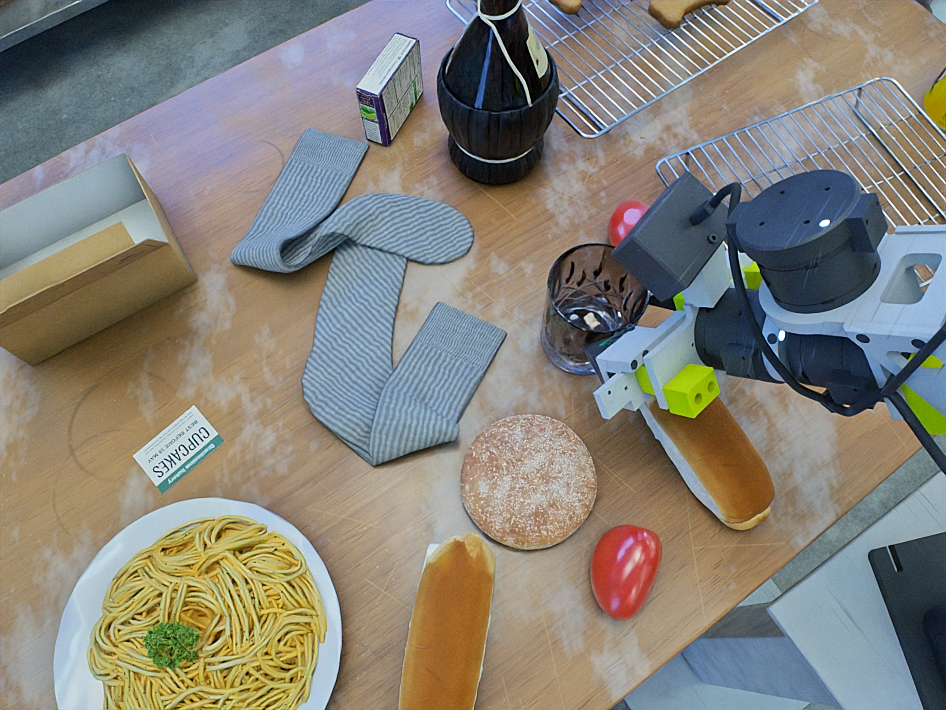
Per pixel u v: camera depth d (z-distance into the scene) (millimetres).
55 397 601
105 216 672
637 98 733
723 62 754
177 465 576
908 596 614
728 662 1095
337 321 624
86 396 601
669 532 553
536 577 540
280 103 733
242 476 573
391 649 520
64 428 590
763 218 350
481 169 667
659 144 708
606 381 467
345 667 515
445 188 687
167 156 706
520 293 640
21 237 635
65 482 571
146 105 1898
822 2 794
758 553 546
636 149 706
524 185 688
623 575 496
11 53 1988
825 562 638
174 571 501
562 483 534
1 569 542
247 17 2032
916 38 772
